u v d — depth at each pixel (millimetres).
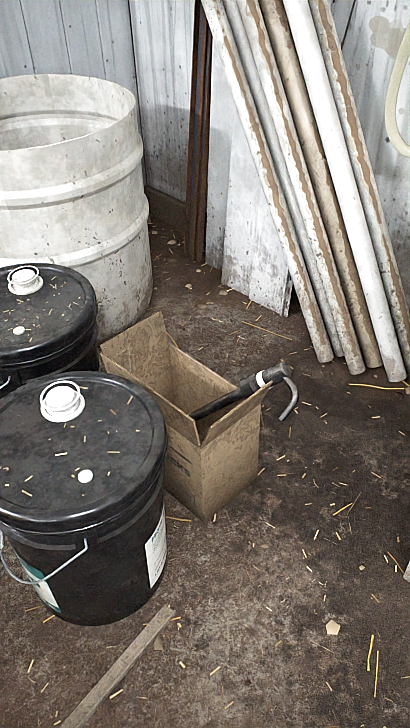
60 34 1713
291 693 986
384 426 1421
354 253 1404
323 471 1325
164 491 1295
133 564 990
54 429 948
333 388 1521
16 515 820
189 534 1214
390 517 1233
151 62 1871
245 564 1162
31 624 1083
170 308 1795
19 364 1102
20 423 959
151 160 2116
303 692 987
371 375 1554
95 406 984
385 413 1452
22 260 1417
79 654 1041
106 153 1353
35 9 1632
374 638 1050
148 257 1694
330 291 1458
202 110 1702
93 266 1485
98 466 890
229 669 1017
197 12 1577
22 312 1184
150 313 1779
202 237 1918
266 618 1081
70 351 1166
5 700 988
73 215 1378
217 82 1616
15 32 1624
